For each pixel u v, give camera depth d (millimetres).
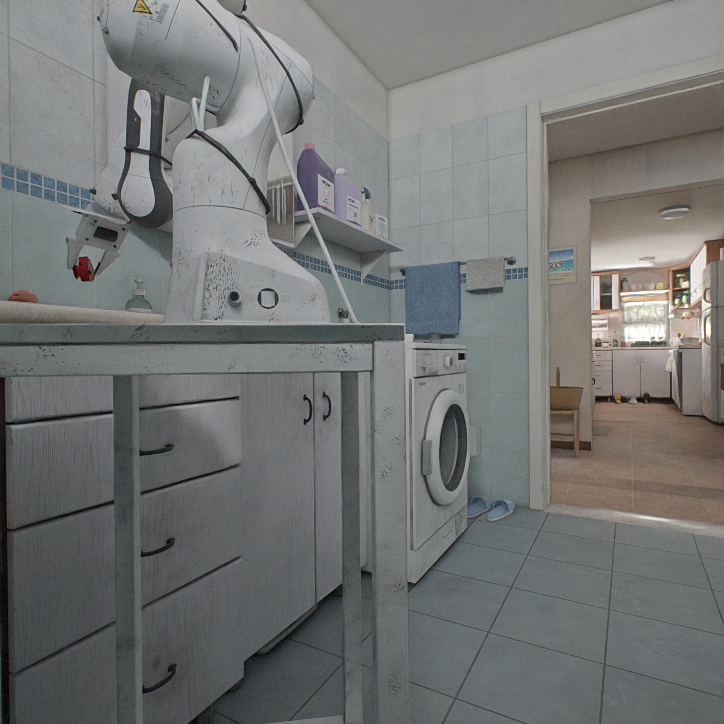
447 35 2352
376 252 2505
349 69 2452
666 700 1092
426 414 1724
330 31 2297
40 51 1161
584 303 3915
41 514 680
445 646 1302
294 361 408
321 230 2086
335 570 1428
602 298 8345
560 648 1288
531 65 2437
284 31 1989
